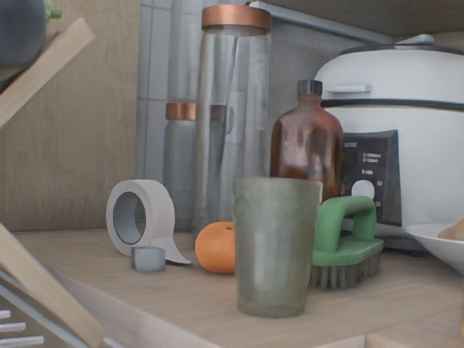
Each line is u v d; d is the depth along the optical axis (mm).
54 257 720
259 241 945
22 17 433
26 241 814
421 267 780
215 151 1127
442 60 820
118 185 773
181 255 757
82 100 953
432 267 783
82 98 953
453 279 707
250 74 965
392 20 1028
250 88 965
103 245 828
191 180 1168
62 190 935
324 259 612
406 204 835
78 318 466
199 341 457
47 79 449
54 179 926
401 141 819
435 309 563
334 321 515
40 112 909
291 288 634
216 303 557
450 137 808
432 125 807
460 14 934
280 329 485
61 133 932
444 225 838
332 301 585
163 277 653
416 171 817
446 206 831
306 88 795
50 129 920
